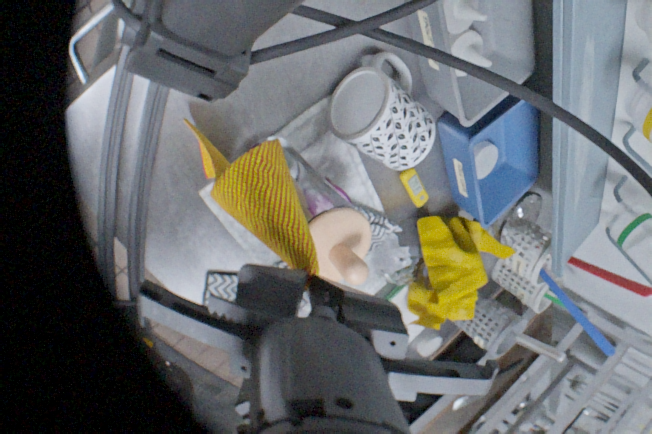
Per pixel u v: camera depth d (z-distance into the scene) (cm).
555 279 87.0
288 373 8.9
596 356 127.9
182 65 14.3
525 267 77.1
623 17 49.8
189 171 29.4
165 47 13.0
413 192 57.2
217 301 11.4
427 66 49.3
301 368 9.3
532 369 205.6
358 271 28.0
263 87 34.5
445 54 23.8
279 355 9.8
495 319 79.8
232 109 32.2
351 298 15.6
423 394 95.3
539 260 75.6
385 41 23.1
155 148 24.2
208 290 32.8
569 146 48.2
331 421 7.4
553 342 142.0
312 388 8.5
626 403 114.3
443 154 61.3
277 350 10.1
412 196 57.7
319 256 28.4
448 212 68.8
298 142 39.7
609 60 51.2
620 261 83.1
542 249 77.0
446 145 58.7
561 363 154.0
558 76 43.0
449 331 87.4
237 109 32.7
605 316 103.4
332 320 13.1
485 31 58.4
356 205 48.6
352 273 27.7
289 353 10.0
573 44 39.6
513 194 70.2
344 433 7.1
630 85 55.3
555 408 252.6
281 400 7.7
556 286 80.4
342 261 28.2
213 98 17.9
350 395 8.9
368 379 10.5
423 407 106.2
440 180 63.7
